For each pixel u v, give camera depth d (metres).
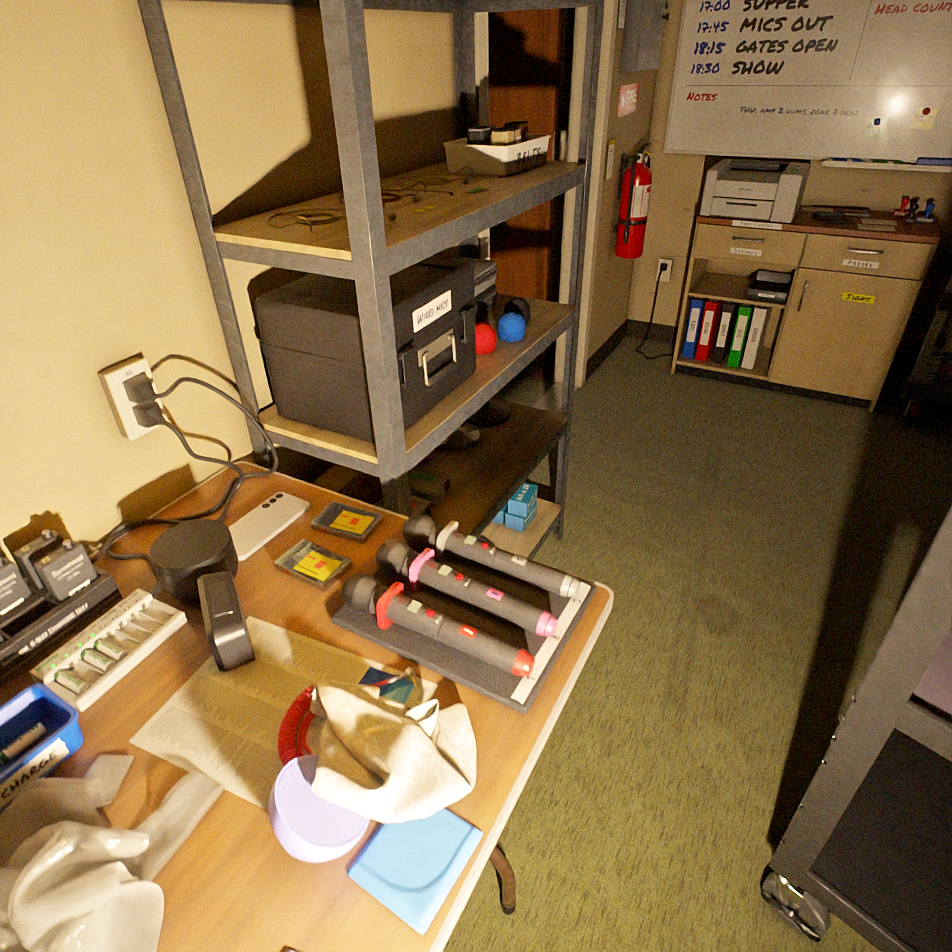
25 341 0.843
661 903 1.229
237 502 1.108
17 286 0.818
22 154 0.785
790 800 1.389
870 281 2.541
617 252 2.936
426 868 0.604
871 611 1.838
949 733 0.789
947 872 1.087
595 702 1.607
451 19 1.463
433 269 1.199
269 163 1.117
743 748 1.493
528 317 1.573
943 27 2.355
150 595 0.888
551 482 2.416
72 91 0.815
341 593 0.850
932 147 2.540
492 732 0.726
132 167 0.908
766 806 1.379
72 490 0.955
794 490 2.337
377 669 0.803
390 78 1.334
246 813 0.655
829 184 2.778
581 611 0.862
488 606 0.838
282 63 1.086
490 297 1.635
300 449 1.181
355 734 0.686
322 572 0.936
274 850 0.624
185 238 1.011
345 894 0.590
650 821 1.359
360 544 1.007
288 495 1.109
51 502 0.931
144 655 0.824
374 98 1.307
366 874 0.601
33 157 0.796
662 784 1.425
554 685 0.777
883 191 2.698
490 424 1.843
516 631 0.835
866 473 2.417
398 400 1.026
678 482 2.397
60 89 0.803
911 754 1.266
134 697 0.777
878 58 2.485
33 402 0.873
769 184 2.540
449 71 1.508
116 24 0.840
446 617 0.809
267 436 1.105
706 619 1.828
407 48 1.356
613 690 1.635
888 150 2.612
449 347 1.217
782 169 2.759
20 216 0.800
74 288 0.881
